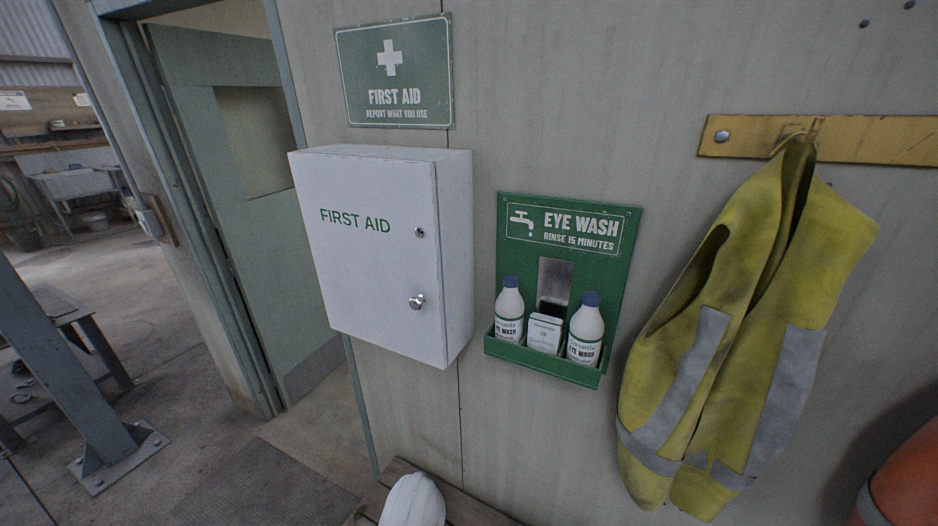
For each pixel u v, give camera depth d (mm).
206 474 1779
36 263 4189
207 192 1507
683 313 596
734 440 631
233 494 1681
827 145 465
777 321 530
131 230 5194
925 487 498
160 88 1327
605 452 888
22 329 1447
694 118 524
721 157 528
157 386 2336
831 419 607
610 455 884
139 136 1349
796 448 656
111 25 1181
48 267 4078
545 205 682
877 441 587
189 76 1367
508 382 949
